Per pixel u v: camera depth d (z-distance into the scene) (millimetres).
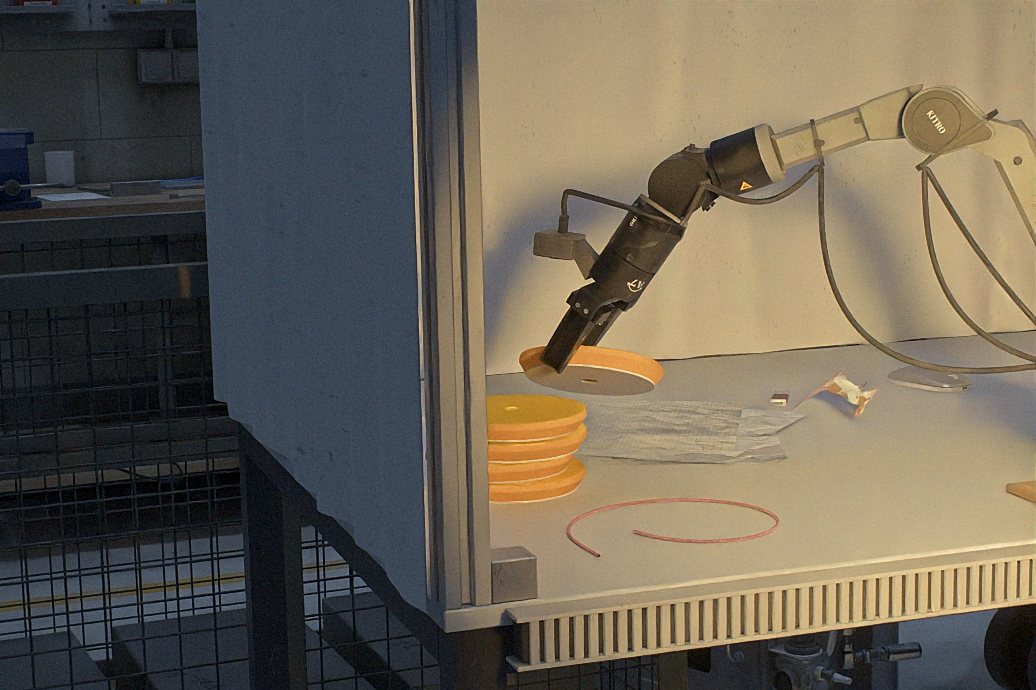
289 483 2102
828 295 2676
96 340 5313
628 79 2524
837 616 1572
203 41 2297
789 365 2536
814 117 2626
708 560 1613
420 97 1446
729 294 2625
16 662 2986
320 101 1717
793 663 3173
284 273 1968
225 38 2160
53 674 2926
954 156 2700
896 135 1752
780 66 2588
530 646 1483
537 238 1880
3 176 4322
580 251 1875
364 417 1642
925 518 1735
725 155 1800
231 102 2164
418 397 1456
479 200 1446
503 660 1520
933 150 1728
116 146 5255
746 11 2566
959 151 2700
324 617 3287
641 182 2558
